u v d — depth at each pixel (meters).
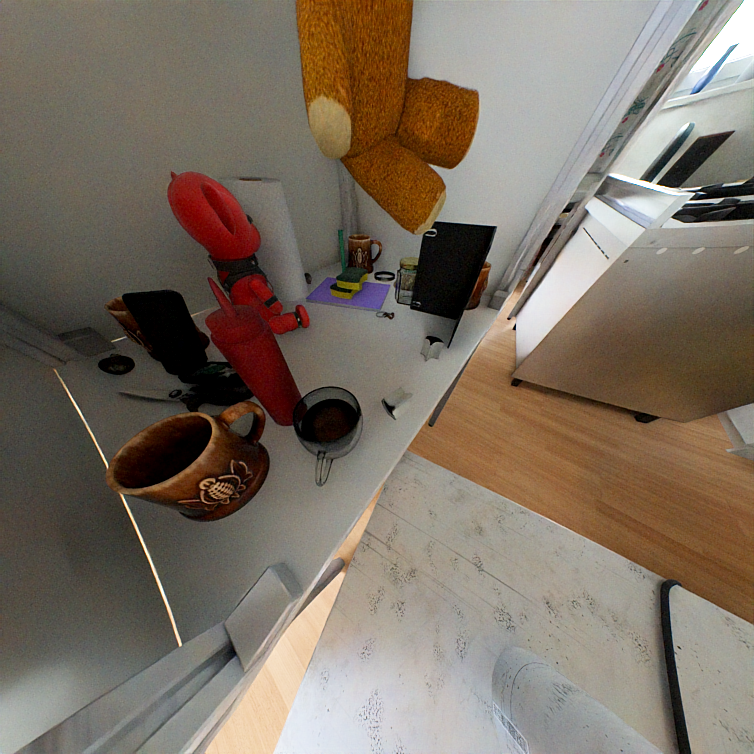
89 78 0.327
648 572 0.269
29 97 0.309
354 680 0.211
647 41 0.312
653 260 0.766
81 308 0.395
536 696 0.176
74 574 0.162
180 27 0.362
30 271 0.351
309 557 0.208
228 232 0.313
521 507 0.307
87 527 0.193
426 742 0.195
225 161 0.443
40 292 0.363
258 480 0.242
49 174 0.331
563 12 0.349
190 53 0.374
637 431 1.171
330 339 0.456
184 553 0.212
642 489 0.974
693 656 0.234
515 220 0.482
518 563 0.267
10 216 0.326
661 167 1.475
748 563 0.835
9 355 0.330
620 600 0.252
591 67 0.354
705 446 1.124
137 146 0.367
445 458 1.048
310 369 0.390
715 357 0.888
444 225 0.396
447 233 0.402
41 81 0.310
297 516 0.231
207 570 0.203
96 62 0.327
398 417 0.319
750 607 0.766
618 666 0.224
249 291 0.382
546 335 1.058
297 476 0.259
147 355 0.411
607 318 0.917
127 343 0.435
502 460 1.045
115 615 0.161
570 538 0.285
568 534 0.288
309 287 0.635
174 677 0.117
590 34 0.345
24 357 0.352
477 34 0.395
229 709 0.156
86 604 0.155
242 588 0.195
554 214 0.420
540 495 0.942
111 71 0.335
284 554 0.210
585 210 1.271
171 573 0.203
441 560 0.266
